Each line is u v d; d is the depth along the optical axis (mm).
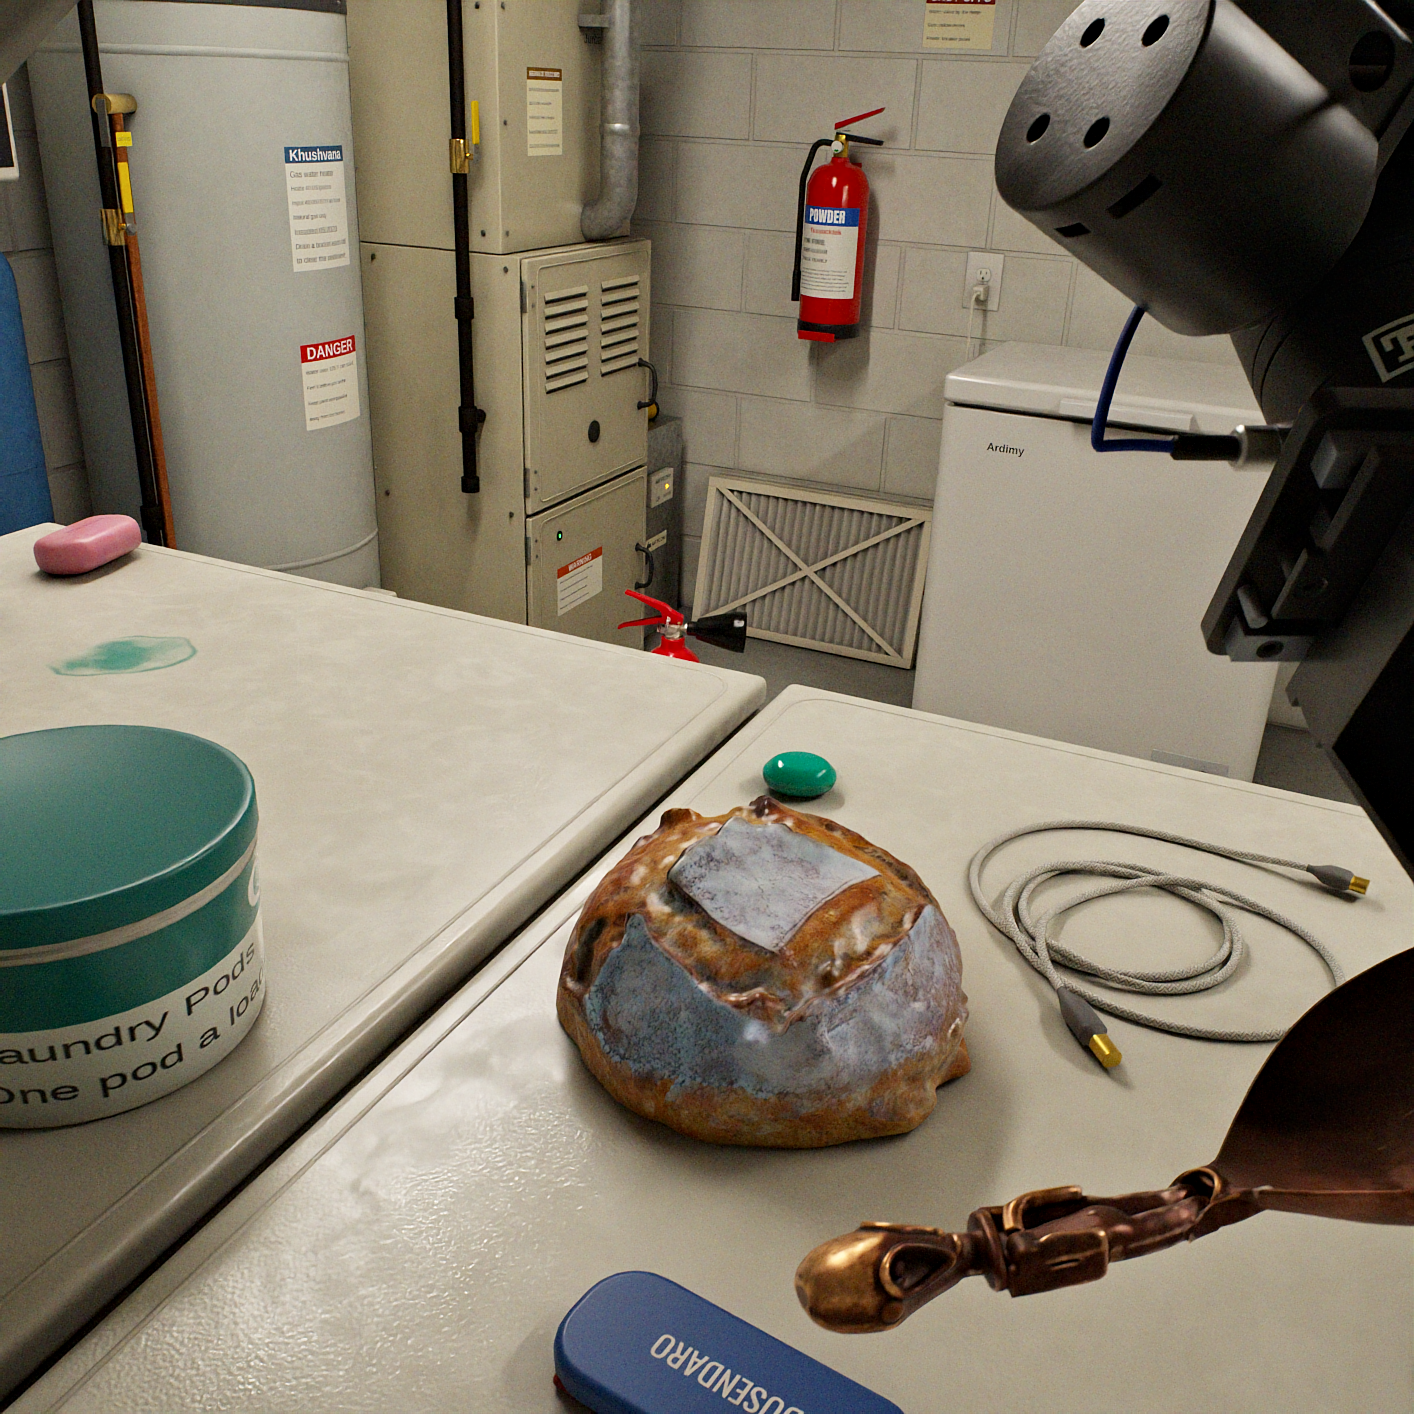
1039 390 2580
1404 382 278
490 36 2460
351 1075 554
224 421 2325
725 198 3319
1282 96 270
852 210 3057
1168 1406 409
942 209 3110
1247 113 267
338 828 707
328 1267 445
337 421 2463
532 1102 522
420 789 749
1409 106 286
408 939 618
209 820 516
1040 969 611
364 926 626
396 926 627
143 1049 499
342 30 2298
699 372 3520
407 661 913
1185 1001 598
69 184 2192
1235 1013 591
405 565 3001
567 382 2826
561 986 545
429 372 2786
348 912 636
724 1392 390
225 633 946
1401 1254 467
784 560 3532
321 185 2296
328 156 2298
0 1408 416
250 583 1041
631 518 3234
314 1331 422
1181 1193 233
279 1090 523
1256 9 267
